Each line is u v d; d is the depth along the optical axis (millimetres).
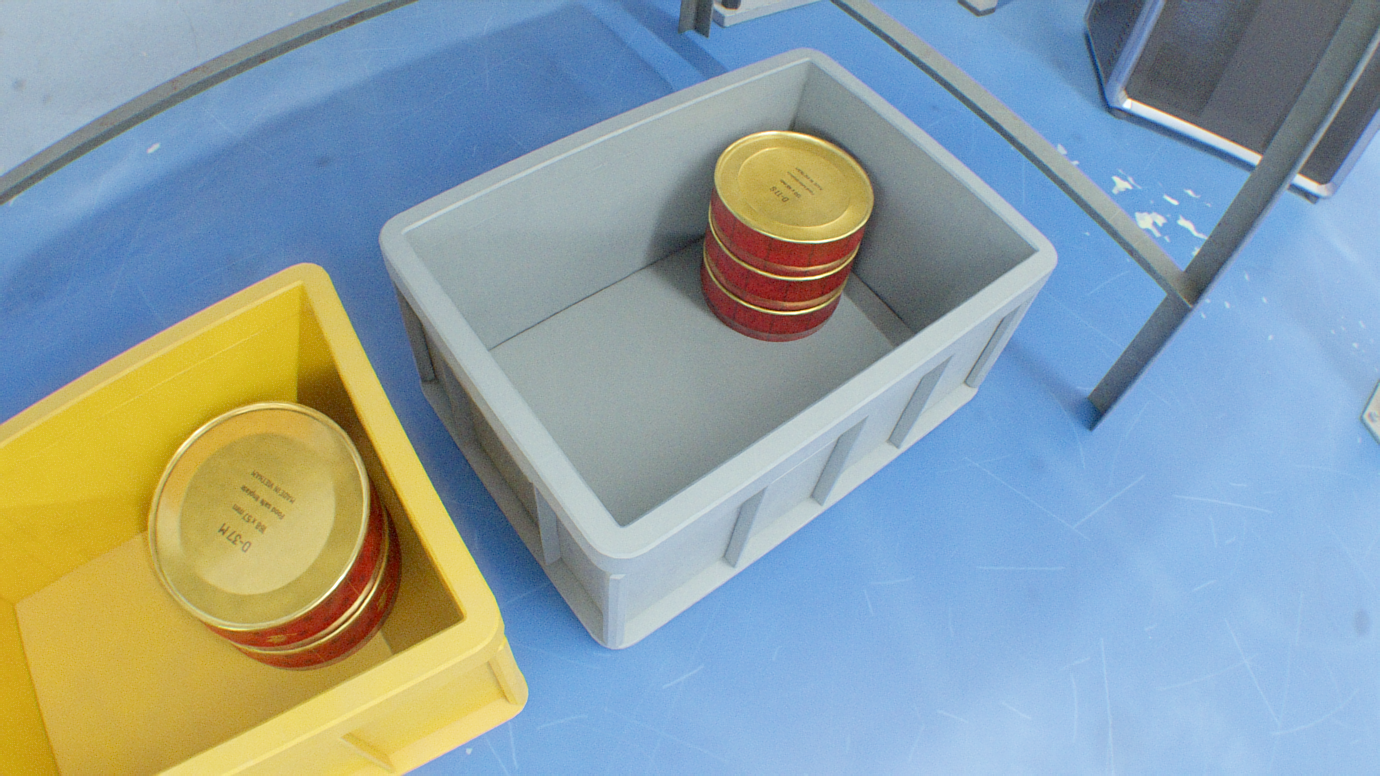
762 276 696
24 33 696
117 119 625
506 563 657
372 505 550
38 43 720
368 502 535
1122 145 1014
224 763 373
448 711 541
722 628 643
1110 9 1030
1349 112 873
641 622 623
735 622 646
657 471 691
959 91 703
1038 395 779
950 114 997
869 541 689
